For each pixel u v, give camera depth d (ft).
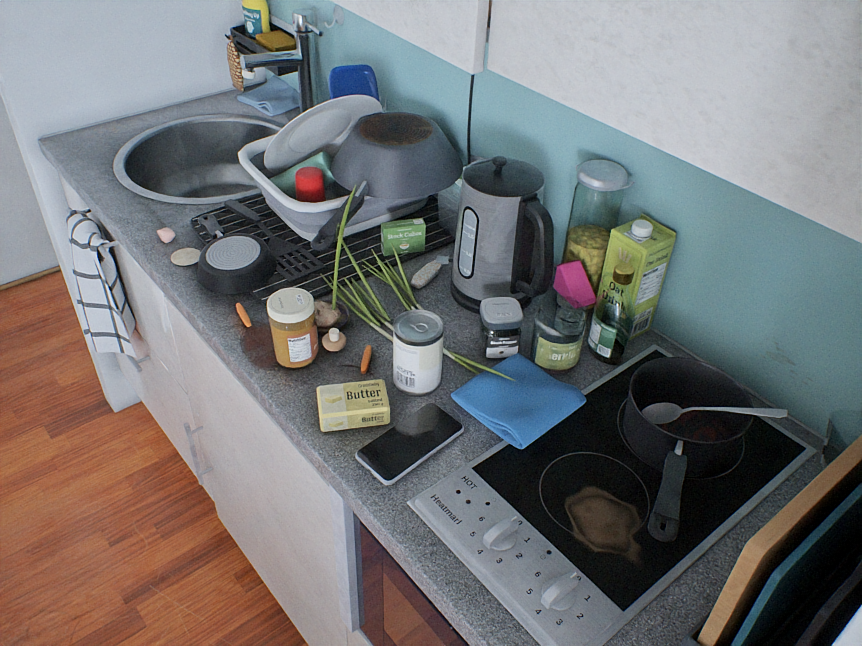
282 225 4.896
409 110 5.234
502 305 3.917
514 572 2.973
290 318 3.661
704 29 2.156
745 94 2.135
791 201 2.151
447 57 2.989
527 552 3.045
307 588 4.849
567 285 3.965
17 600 6.013
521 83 2.803
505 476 3.370
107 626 5.870
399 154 4.440
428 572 3.011
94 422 7.483
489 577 2.961
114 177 5.341
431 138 4.545
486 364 3.961
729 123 2.208
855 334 3.302
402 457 3.425
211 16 6.134
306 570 4.690
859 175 1.975
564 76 2.628
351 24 5.379
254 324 4.153
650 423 3.305
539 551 3.050
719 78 2.178
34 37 5.394
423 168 4.487
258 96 6.340
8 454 7.141
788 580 2.174
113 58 5.814
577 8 2.473
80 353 8.245
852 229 2.045
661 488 2.992
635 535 3.152
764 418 3.701
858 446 2.370
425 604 3.315
